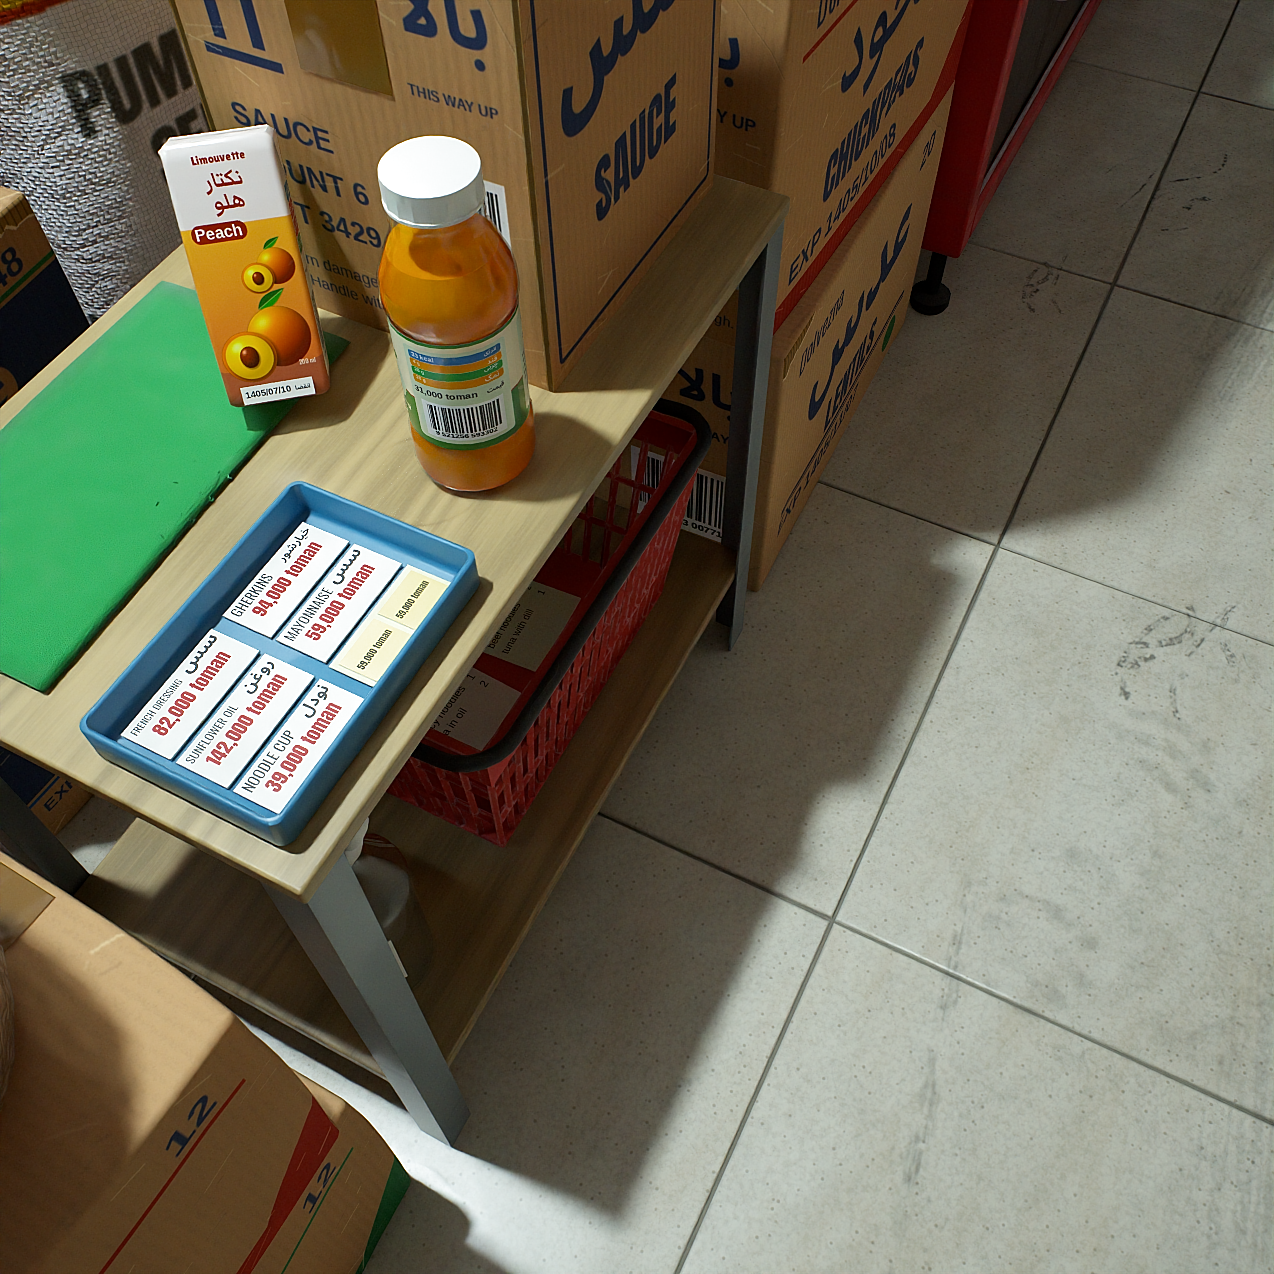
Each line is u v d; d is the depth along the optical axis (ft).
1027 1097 2.805
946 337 4.229
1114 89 5.050
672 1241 2.647
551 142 1.734
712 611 3.154
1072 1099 2.801
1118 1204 2.676
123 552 1.864
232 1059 1.627
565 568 3.205
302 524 1.889
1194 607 3.572
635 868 3.135
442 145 1.579
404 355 1.731
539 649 3.059
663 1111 2.799
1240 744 3.314
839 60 2.503
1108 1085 2.817
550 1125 2.785
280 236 1.856
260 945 2.655
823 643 3.517
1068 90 5.051
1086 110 4.970
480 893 2.716
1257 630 3.524
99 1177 1.476
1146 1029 2.887
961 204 3.915
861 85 2.692
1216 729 3.341
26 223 2.431
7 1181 1.475
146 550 1.869
